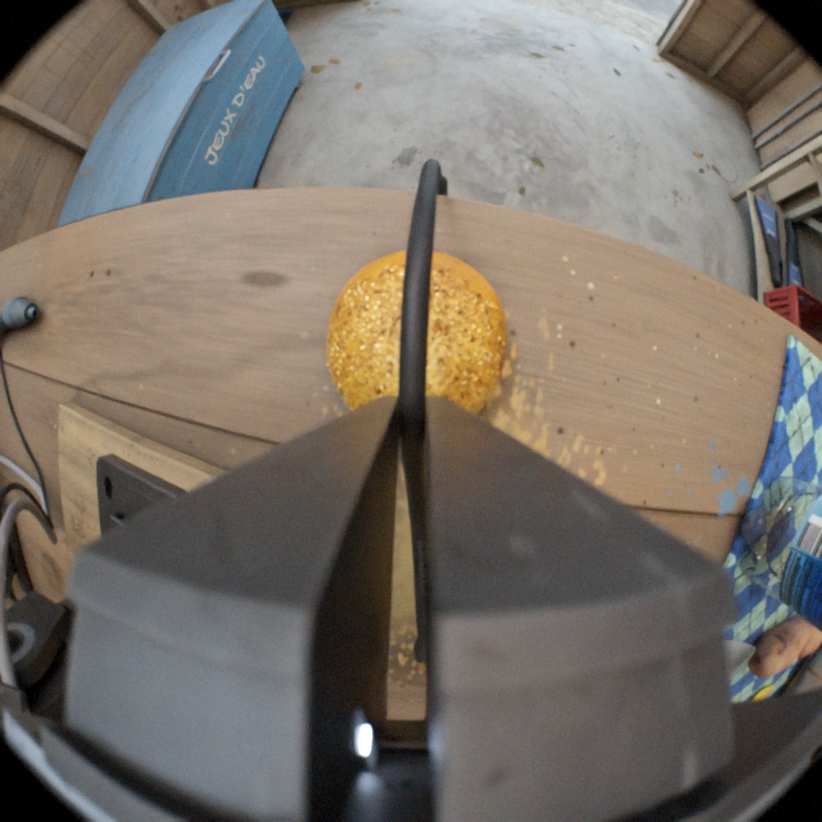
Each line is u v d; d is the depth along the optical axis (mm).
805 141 442
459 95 917
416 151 951
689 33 545
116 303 163
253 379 159
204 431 164
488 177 945
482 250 148
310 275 154
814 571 74
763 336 138
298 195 151
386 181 967
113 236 160
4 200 336
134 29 373
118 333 164
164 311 160
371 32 898
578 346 148
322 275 153
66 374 171
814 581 72
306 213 151
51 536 144
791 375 133
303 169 978
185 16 526
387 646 65
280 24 610
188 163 627
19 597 218
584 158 911
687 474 149
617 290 144
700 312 141
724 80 701
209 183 743
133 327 163
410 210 148
